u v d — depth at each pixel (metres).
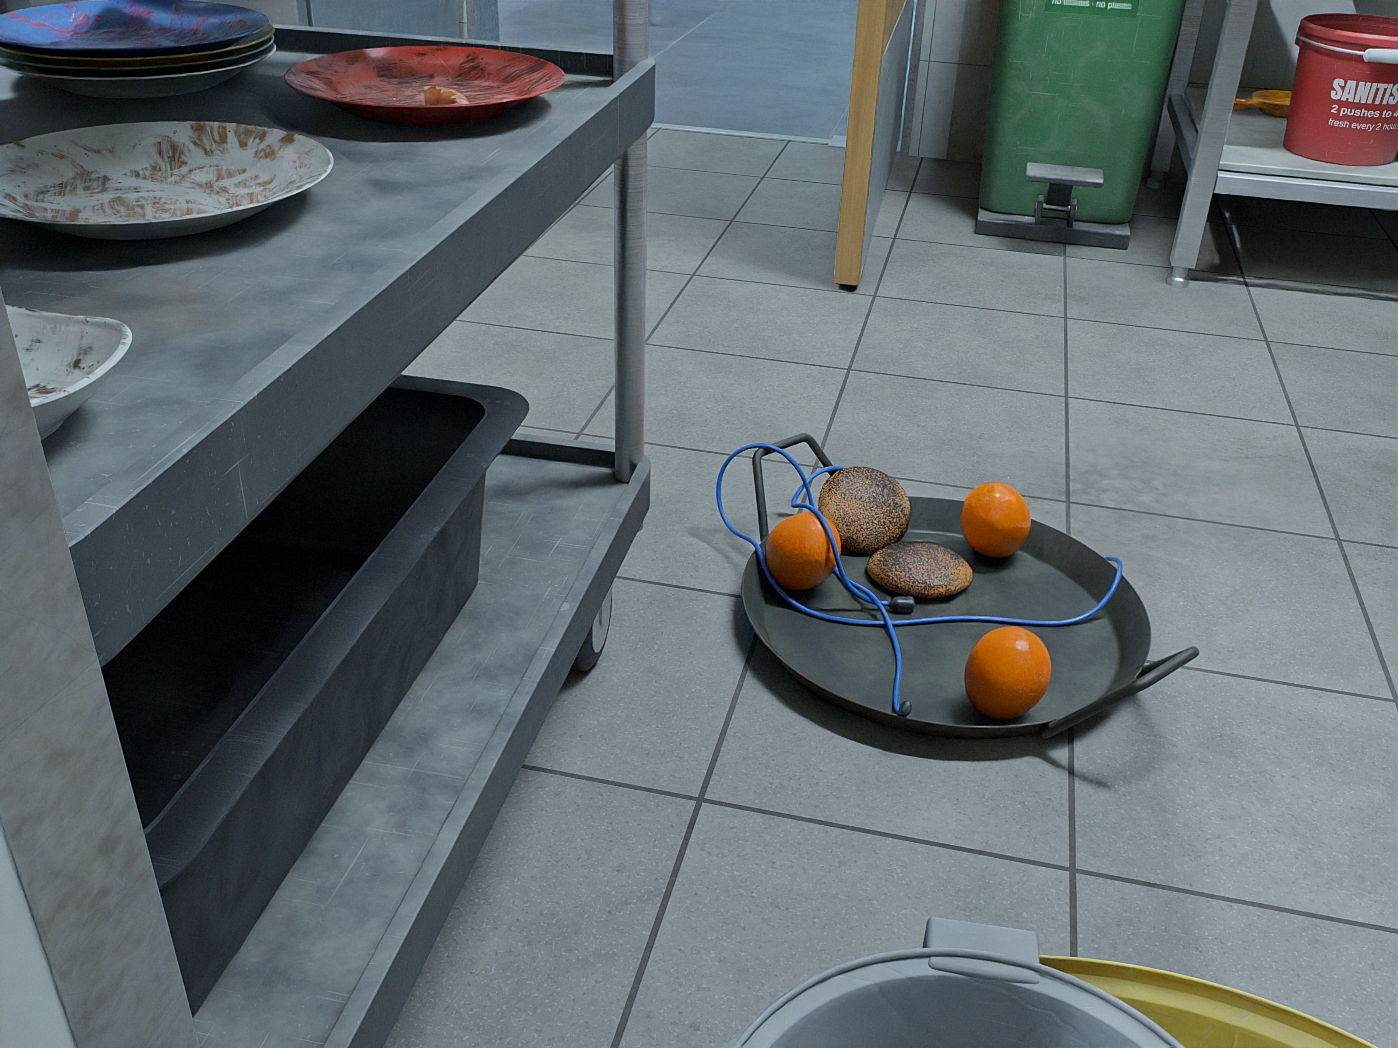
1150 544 1.434
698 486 1.511
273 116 0.862
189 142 0.747
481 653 0.931
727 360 1.827
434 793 0.806
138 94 0.890
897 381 1.786
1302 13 2.495
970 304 2.049
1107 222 2.329
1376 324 2.036
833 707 1.169
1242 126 2.278
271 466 0.478
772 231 2.327
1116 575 1.310
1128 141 2.246
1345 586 1.374
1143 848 1.030
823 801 1.063
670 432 1.628
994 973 0.562
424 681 0.901
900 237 2.323
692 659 1.223
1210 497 1.532
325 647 0.687
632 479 1.123
